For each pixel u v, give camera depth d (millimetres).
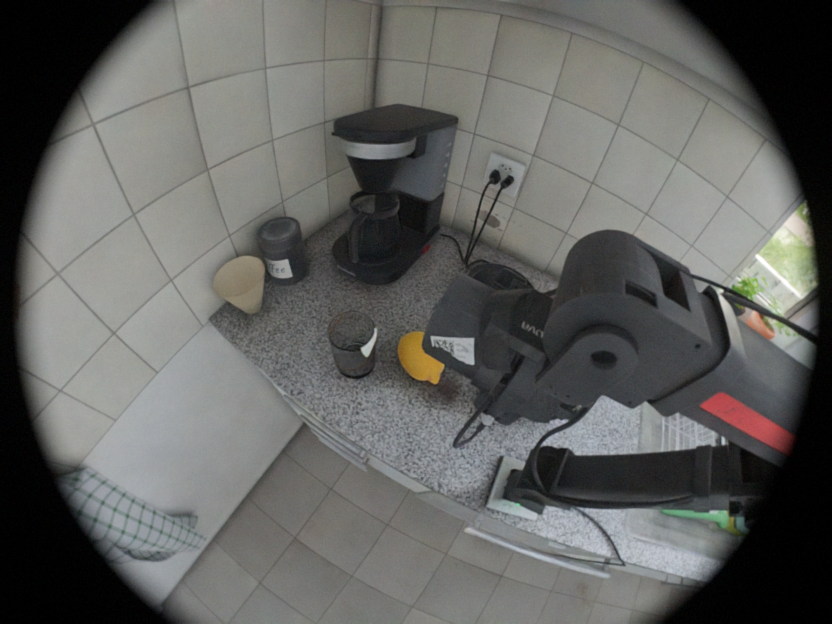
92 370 262
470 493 370
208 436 618
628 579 741
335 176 678
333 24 371
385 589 773
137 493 382
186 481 559
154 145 248
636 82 315
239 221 480
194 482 595
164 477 471
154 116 224
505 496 352
